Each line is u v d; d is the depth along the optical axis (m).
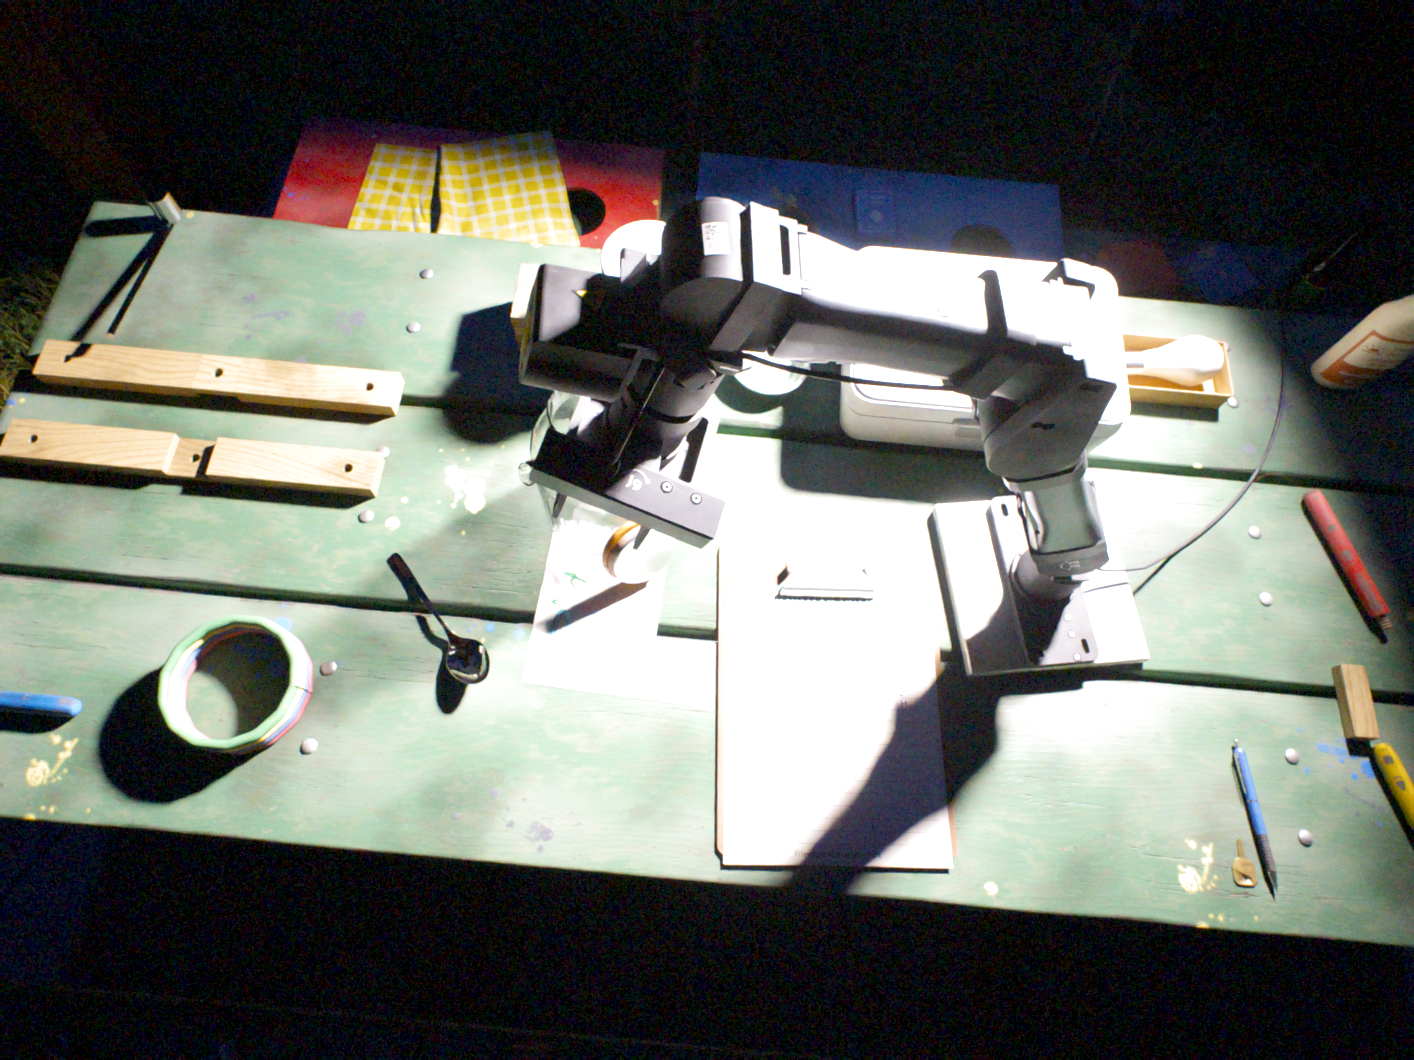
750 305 0.475
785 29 2.292
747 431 1.019
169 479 0.959
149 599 0.908
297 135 2.097
